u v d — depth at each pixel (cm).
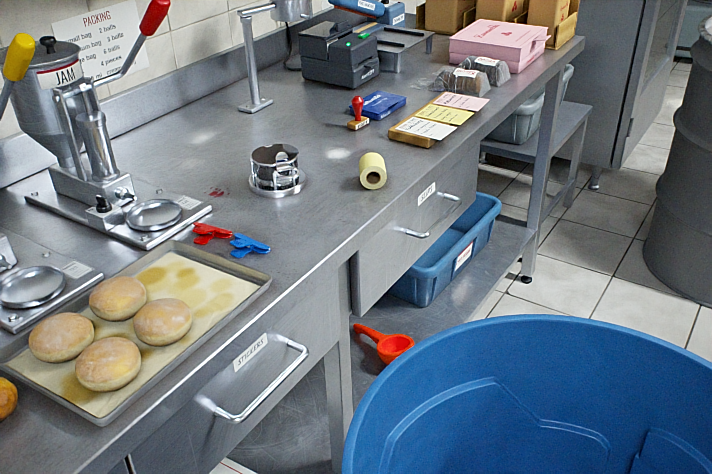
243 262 107.4
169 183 130.6
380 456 106.8
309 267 105.7
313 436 160.7
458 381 115.7
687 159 223.4
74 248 112.3
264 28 184.3
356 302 128.1
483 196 223.4
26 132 115.3
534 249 238.2
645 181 309.4
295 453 156.7
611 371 113.2
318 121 153.9
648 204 292.5
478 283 209.1
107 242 113.5
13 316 95.0
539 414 122.9
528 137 242.6
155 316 89.1
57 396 81.5
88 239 114.5
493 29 186.2
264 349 103.8
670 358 105.7
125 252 110.8
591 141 289.6
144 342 89.4
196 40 164.7
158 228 113.5
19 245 111.3
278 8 153.7
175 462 92.9
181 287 101.6
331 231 114.3
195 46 165.0
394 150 140.0
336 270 116.1
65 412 81.9
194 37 163.9
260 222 117.5
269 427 163.5
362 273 124.9
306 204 122.3
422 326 192.9
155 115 157.3
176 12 157.2
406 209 133.4
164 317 89.1
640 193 300.4
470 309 198.7
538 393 120.3
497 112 155.5
